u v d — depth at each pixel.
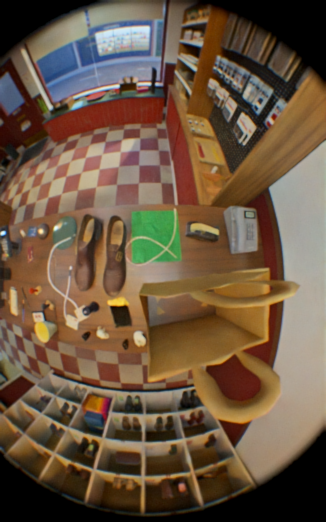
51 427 0.373
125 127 1.754
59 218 0.570
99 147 1.678
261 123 0.347
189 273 0.552
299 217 0.313
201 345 0.299
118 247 0.467
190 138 0.825
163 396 1.153
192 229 0.528
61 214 0.570
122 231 0.534
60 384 1.099
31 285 0.518
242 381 0.566
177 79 0.877
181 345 0.322
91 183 1.585
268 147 0.255
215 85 0.461
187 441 0.476
